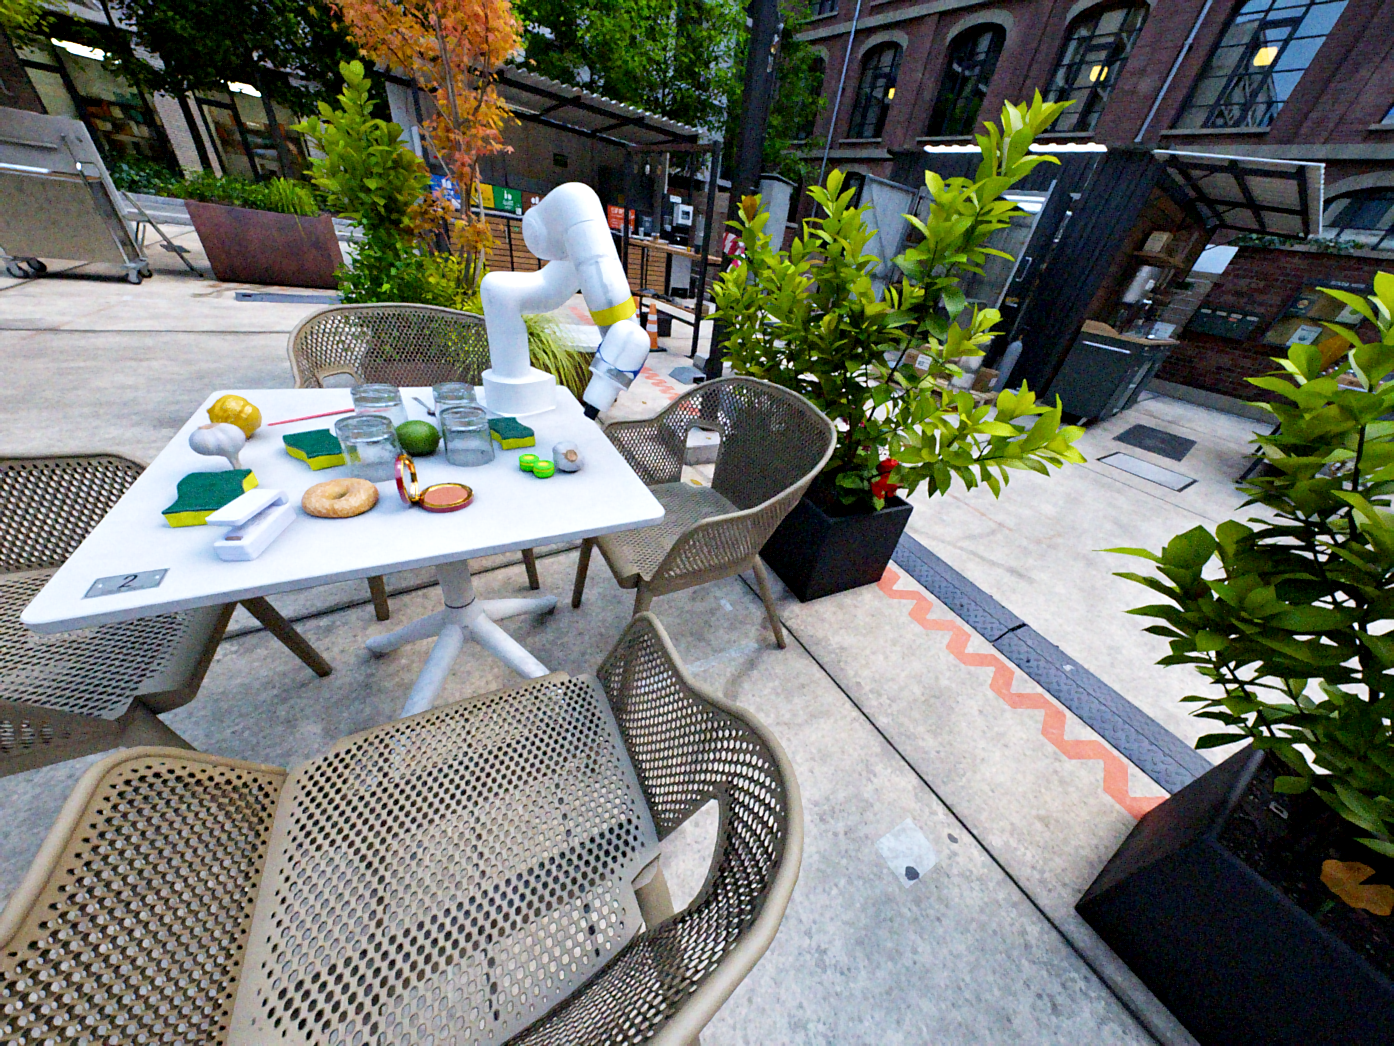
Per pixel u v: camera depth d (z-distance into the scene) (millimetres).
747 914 322
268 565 536
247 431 750
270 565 536
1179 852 822
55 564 831
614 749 704
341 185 2015
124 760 436
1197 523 3020
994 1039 814
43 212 3545
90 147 4361
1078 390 4584
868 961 879
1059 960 925
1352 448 699
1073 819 1179
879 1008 826
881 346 1299
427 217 2169
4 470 771
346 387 2810
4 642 705
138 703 668
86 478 823
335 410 902
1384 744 642
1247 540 772
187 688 709
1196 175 4046
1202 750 1432
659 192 8859
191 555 531
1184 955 844
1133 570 2348
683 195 8758
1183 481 3738
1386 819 787
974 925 954
